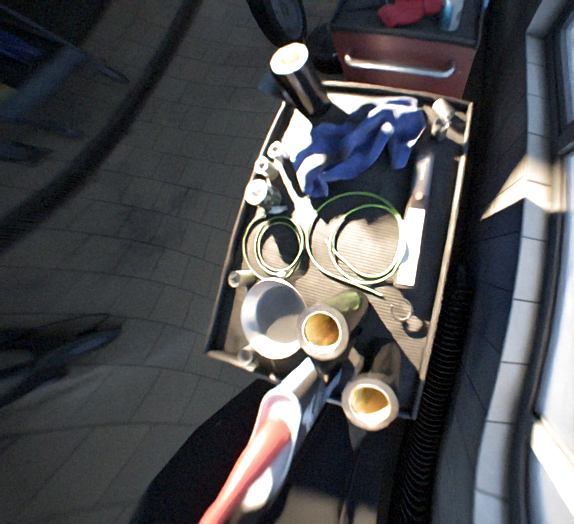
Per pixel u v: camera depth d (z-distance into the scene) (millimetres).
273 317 336
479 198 1137
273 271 367
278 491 359
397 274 345
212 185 1410
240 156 1455
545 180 619
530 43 741
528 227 591
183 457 401
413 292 362
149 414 1114
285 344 326
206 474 381
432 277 367
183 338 1191
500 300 626
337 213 388
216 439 427
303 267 369
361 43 521
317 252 374
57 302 1244
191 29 1731
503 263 669
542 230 589
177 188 1406
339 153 367
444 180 401
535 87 692
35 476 1091
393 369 257
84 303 1240
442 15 454
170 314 1221
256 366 325
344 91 443
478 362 656
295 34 1571
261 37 1718
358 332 333
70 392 1149
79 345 1102
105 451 1093
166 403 1121
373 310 356
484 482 455
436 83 629
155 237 1328
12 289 1264
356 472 416
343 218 383
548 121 662
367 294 361
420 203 363
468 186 1405
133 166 1443
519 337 531
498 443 472
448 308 843
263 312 338
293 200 393
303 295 359
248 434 444
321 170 375
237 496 136
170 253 1305
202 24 1746
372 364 249
